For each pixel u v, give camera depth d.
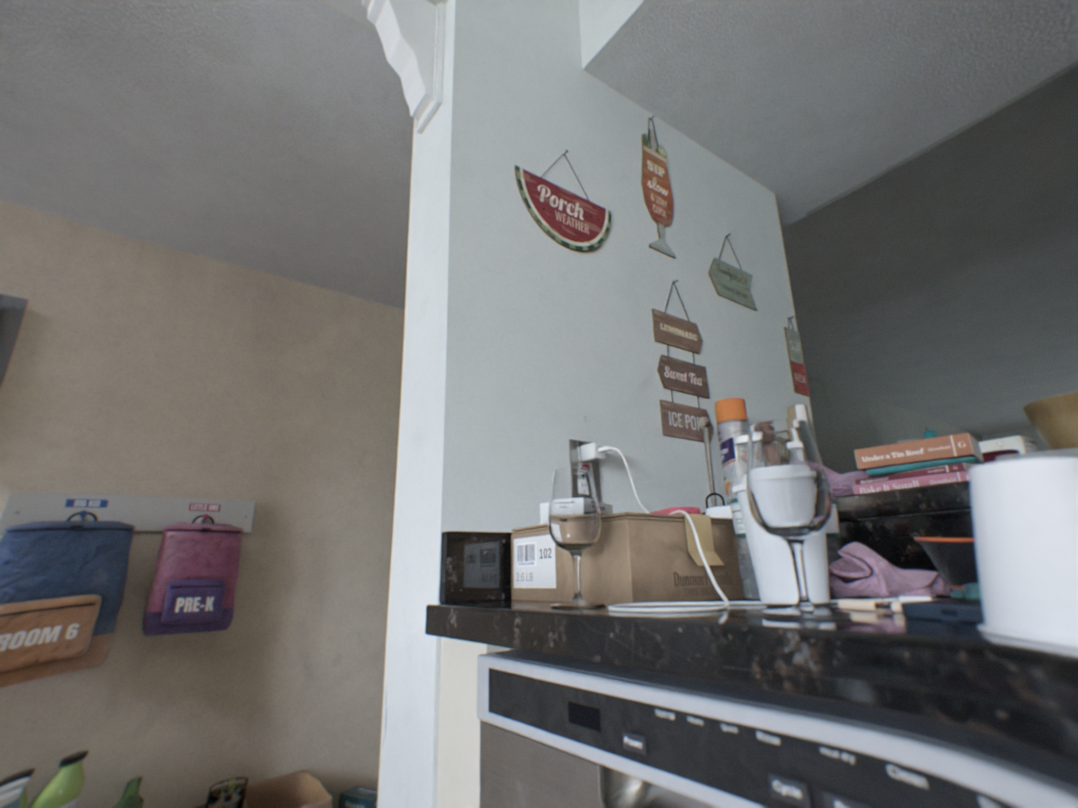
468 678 0.713
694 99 1.433
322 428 2.161
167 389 1.888
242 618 1.855
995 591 0.313
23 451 1.651
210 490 1.891
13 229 1.777
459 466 0.875
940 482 0.906
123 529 1.619
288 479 2.044
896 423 5.438
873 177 1.737
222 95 1.386
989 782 0.282
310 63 1.304
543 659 0.611
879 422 5.211
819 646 0.342
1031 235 2.723
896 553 0.905
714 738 0.397
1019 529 0.307
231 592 1.730
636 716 0.457
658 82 1.380
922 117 1.516
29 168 1.652
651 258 1.319
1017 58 1.392
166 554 1.654
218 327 2.031
